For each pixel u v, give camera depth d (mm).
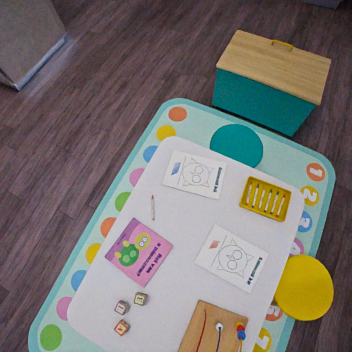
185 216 775
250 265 701
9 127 1619
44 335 1096
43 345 1079
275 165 1379
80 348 1067
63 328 1106
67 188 1402
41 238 1293
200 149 863
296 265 890
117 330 624
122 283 706
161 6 2061
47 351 1068
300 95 1109
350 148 1395
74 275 1207
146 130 1518
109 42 1894
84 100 1655
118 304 652
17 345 1085
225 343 610
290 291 855
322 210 1260
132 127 1535
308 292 848
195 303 673
